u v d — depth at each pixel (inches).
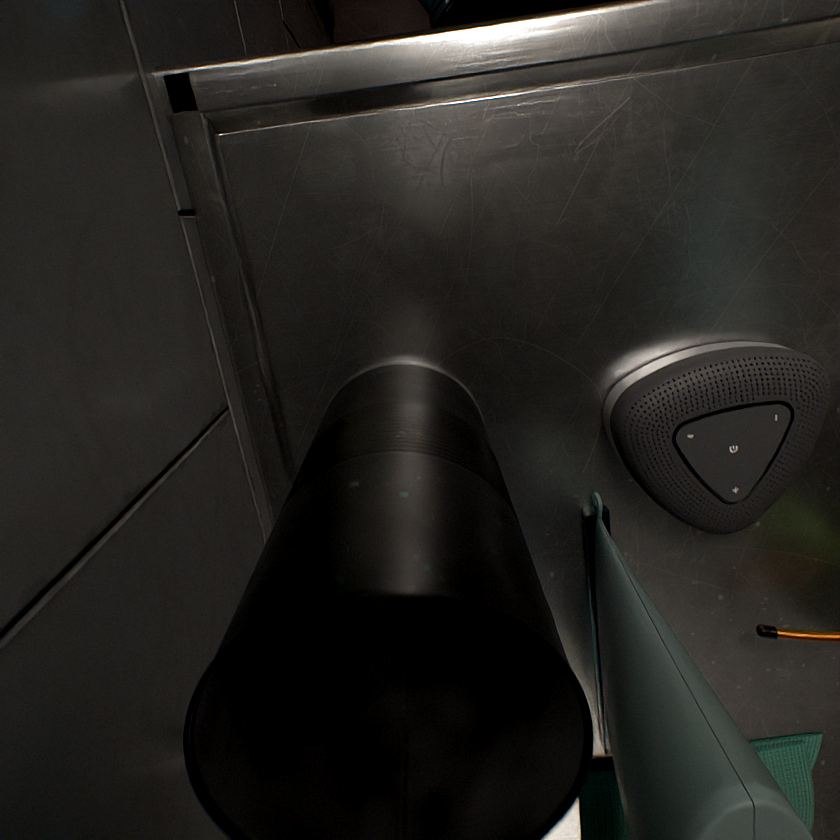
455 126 10.34
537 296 11.47
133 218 8.32
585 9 9.46
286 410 12.27
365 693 7.95
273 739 6.53
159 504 8.04
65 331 6.43
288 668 7.49
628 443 11.44
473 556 5.29
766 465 11.39
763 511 11.92
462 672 8.06
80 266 6.87
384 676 8.31
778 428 11.10
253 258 11.13
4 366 5.47
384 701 7.88
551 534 13.49
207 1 13.17
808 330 11.79
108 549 6.73
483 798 6.28
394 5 39.31
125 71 8.71
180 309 9.54
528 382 12.12
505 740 6.66
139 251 8.37
